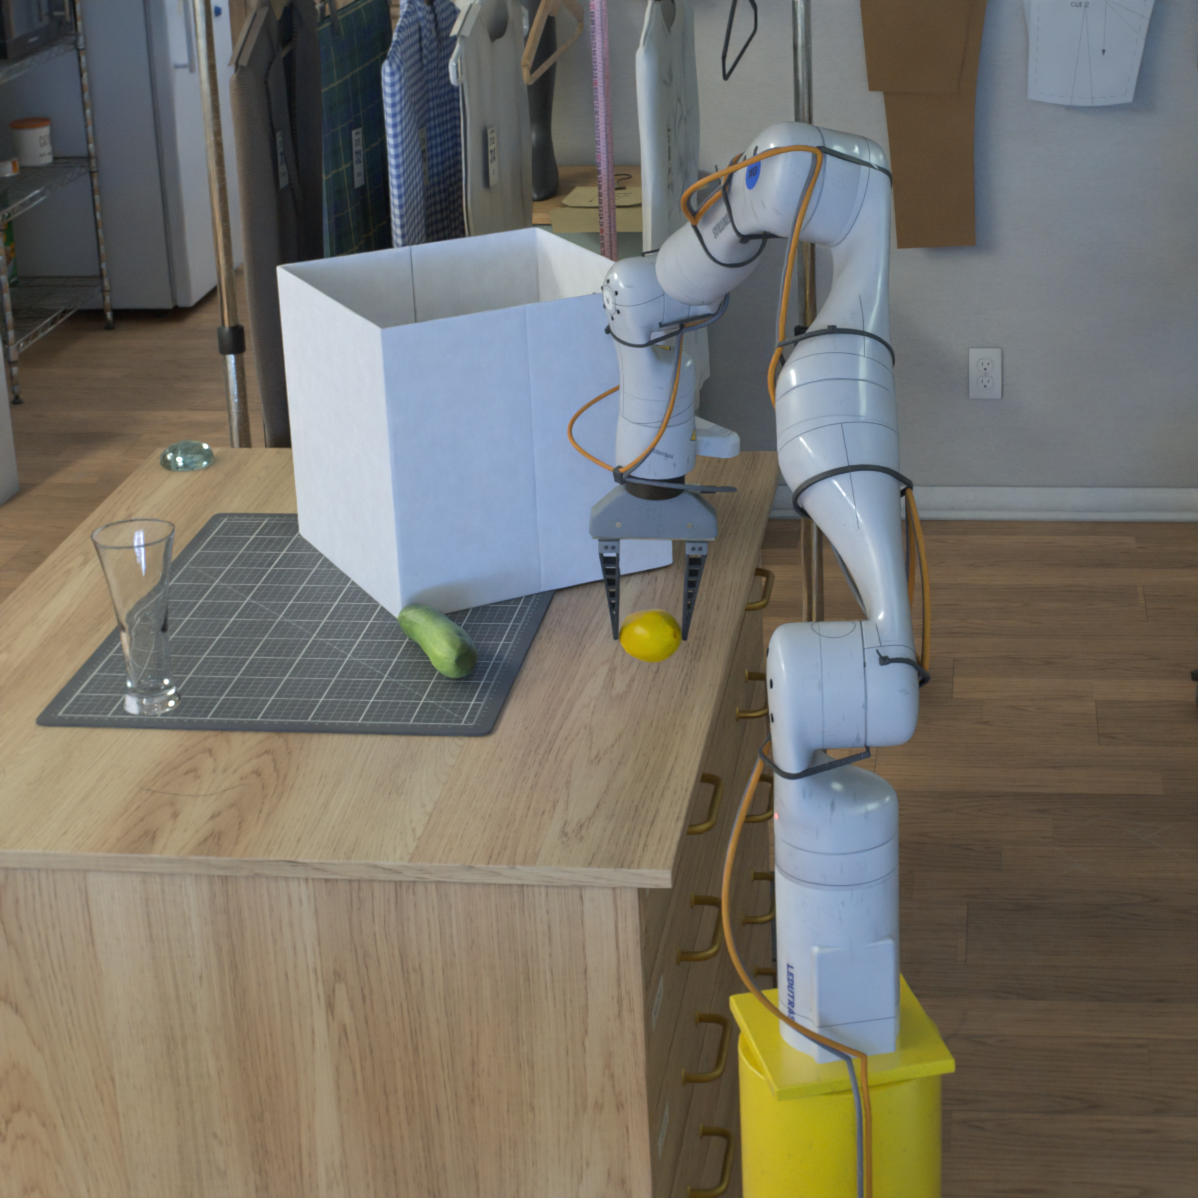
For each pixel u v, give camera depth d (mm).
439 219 3345
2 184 7205
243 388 3459
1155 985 3589
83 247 7240
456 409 2575
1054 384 5386
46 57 7072
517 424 2613
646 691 2432
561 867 2090
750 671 3037
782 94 5251
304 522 2849
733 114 5275
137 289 7263
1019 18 5150
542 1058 2154
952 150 5208
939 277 5339
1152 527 5398
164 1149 2227
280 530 2889
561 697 2423
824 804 1784
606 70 3289
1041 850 3998
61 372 6794
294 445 2833
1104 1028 3483
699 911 2528
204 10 3293
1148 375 5359
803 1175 1849
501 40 3294
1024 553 5272
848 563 1840
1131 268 5289
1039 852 3991
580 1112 2168
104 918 2157
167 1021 2183
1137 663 4701
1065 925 3764
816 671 1758
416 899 2118
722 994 2744
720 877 2719
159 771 2286
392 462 2554
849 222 1956
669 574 2730
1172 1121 3258
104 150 7140
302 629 2598
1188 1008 3525
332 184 3186
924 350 5393
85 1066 2208
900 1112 1839
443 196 3350
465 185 3192
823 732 1768
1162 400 5373
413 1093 2180
